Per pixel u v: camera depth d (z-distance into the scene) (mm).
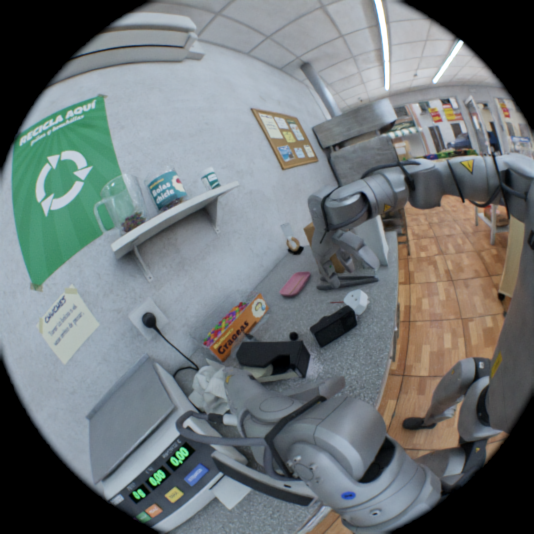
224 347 426
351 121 1192
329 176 1559
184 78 469
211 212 593
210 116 609
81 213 271
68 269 241
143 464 95
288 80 1309
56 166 165
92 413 169
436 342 758
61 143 152
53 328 174
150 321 351
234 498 83
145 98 359
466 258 1055
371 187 200
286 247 936
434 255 1395
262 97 914
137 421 169
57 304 200
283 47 803
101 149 286
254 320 512
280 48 816
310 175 1248
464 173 112
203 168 596
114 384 266
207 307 580
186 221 545
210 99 600
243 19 353
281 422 75
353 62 1135
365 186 203
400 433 451
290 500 73
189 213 523
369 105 998
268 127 908
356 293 365
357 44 726
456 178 130
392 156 1184
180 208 386
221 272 637
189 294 535
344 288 479
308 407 89
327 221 274
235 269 686
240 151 743
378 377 223
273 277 752
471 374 162
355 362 274
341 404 79
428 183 163
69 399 138
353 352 295
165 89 414
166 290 478
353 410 71
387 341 273
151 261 449
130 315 336
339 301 444
